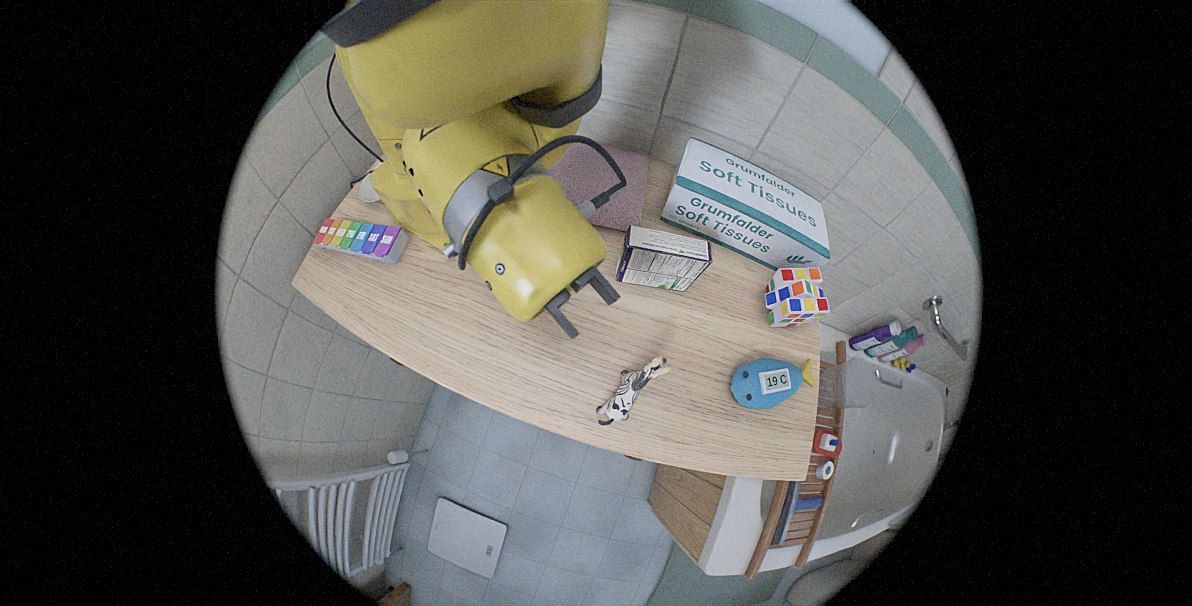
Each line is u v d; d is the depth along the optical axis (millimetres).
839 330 637
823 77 191
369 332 250
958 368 442
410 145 124
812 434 246
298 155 237
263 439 192
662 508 722
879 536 511
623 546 781
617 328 283
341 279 271
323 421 409
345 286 268
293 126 195
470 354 256
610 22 232
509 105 140
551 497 851
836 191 317
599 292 169
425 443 872
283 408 280
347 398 503
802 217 291
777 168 338
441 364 248
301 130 218
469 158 124
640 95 318
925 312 393
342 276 273
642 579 711
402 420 777
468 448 892
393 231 279
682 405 255
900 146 188
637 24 227
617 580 707
